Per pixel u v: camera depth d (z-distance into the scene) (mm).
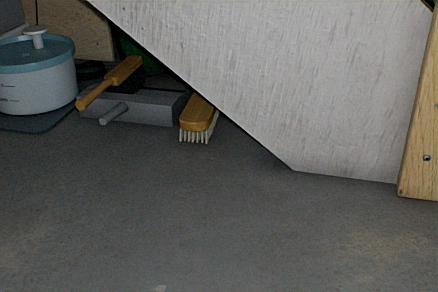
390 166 782
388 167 784
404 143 755
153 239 692
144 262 652
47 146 931
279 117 792
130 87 1100
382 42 685
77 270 642
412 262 640
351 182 802
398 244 670
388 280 613
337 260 646
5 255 670
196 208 752
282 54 734
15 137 966
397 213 729
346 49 704
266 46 735
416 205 745
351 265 638
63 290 612
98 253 669
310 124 783
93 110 1020
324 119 771
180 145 922
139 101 983
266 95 777
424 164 723
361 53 701
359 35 688
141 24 773
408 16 657
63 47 1095
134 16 769
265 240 684
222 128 978
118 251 672
